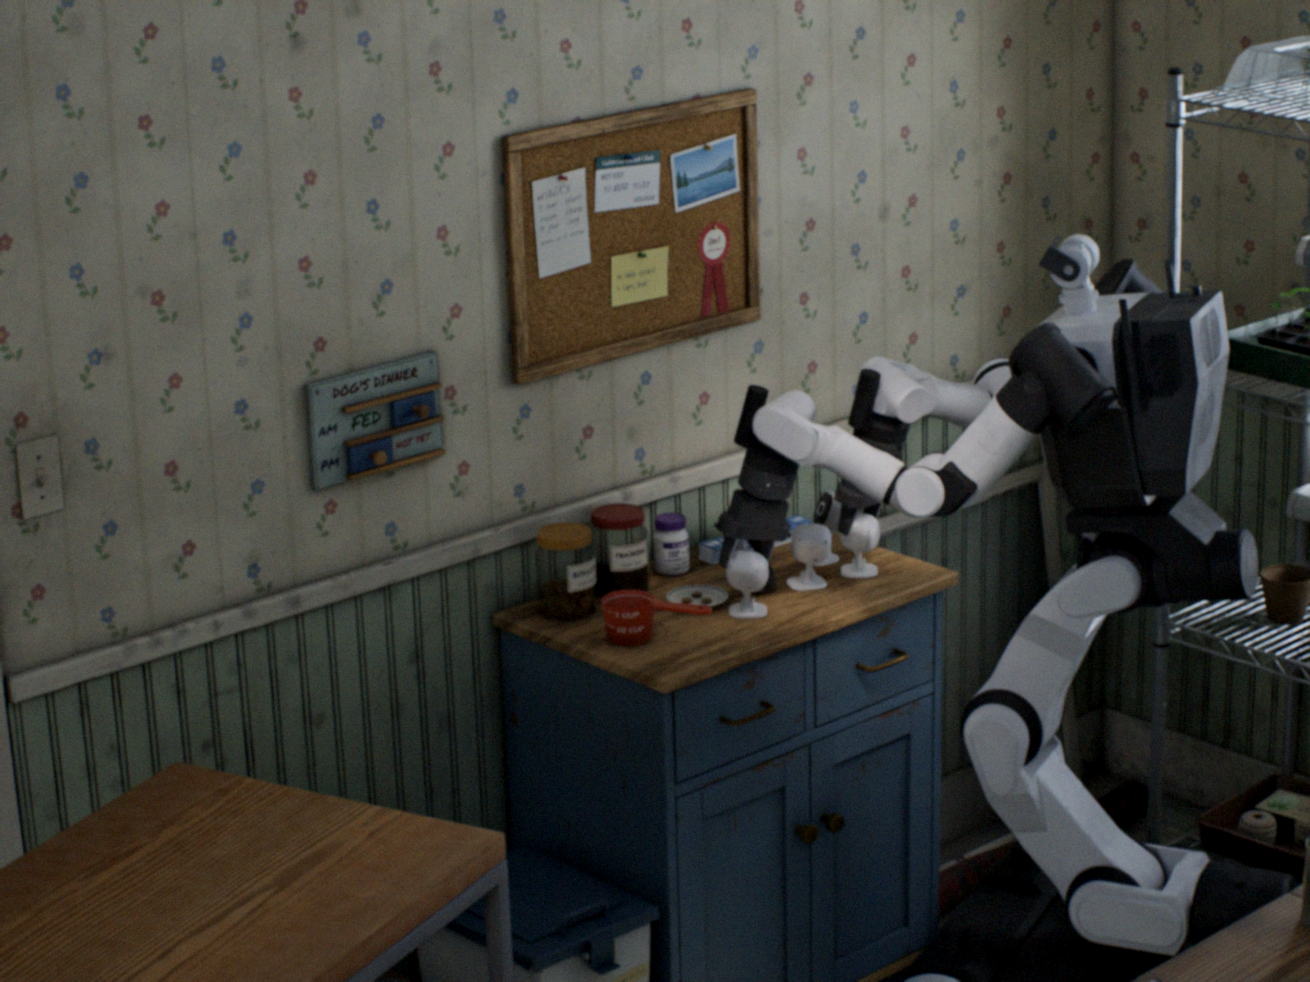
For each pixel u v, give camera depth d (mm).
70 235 3943
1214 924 4585
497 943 3415
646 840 4475
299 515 4333
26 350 3935
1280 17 5109
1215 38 5235
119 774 4194
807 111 4890
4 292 3889
